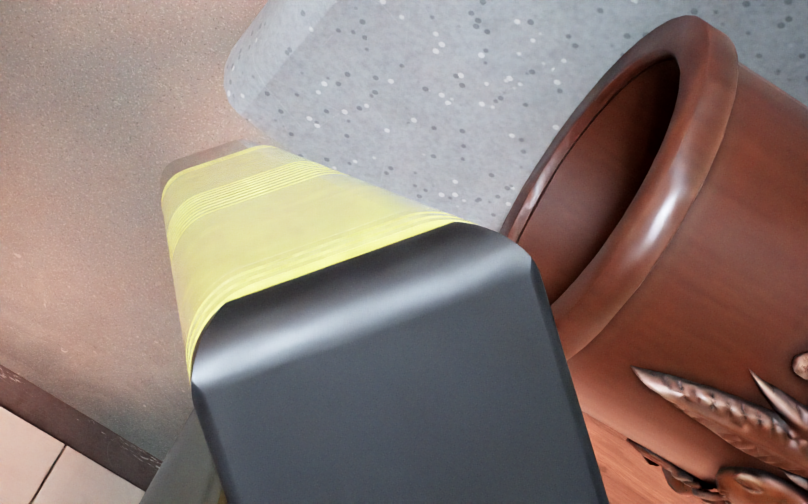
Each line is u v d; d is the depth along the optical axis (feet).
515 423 0.219
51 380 8.213
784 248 0.740
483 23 0.965
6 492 7.755
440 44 0.995
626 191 0.967
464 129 1.057
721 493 0.821
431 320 0.213
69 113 6.049
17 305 7.616
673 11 0.900
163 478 0.347
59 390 8.284
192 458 0.358
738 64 0.807
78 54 5.705
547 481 0.221
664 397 0.761
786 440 0.763
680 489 0.901
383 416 0.214
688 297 0.736
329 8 1.006
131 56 5.596
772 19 0.879
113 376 7.899
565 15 0.934
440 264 0.214
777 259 0.740
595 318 0.735
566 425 0.221
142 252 6.744
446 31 0.983
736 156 0.741
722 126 0.730
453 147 1.077
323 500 0.213
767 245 0.738
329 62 1.050
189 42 5.406
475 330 0.215
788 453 0.767
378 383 0.213
